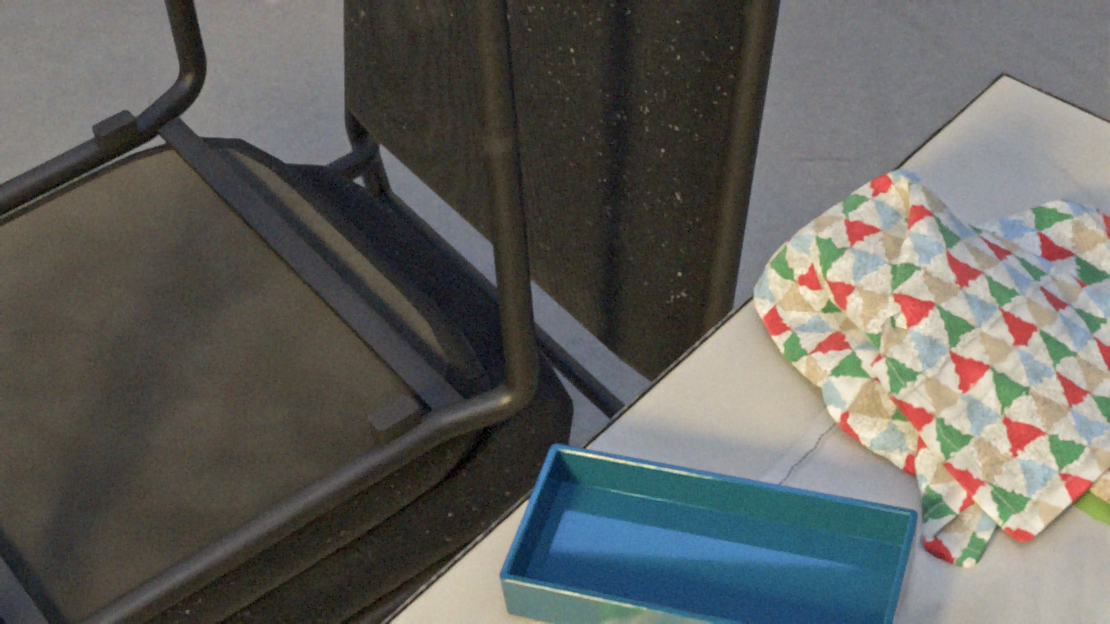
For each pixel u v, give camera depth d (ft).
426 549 4.259
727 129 4.014
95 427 4.277
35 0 8.269
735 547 3.033
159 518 4.091
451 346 4.372
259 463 4.173
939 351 3.077
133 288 4.561
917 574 2.997
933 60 7.573
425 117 4.867
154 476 4.170
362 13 4.947
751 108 3.953
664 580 3.002
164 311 4.503
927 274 3.135
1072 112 3.684
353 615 4.249
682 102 4.013
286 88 7.750
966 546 3.008
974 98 3.738
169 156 4.869
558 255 4.595
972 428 3.060
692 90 3.978
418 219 5.451
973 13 7.748
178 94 4.919
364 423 4.227
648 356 4.447
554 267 4.632
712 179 4.116
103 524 4.092
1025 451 3.055
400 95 4.930
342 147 7.485
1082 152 3.608
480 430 4.281
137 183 4.809
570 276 4.587
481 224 4.846
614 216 4.353
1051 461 3.048
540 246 4.648
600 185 4.352
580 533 3.076
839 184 7.142
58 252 4.663
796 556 3.012
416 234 4.876
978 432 3.059
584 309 4.595
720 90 3.970
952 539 3.018
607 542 3.060
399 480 4.155
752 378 3.295
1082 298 3.268
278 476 4.144
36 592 3.985
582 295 4.576
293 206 4.711
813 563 3.001
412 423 4.100
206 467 4.176
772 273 3.326
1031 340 3.131
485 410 4.139
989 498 3.022
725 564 3.013
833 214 3.300
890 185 3.307
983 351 3.094
